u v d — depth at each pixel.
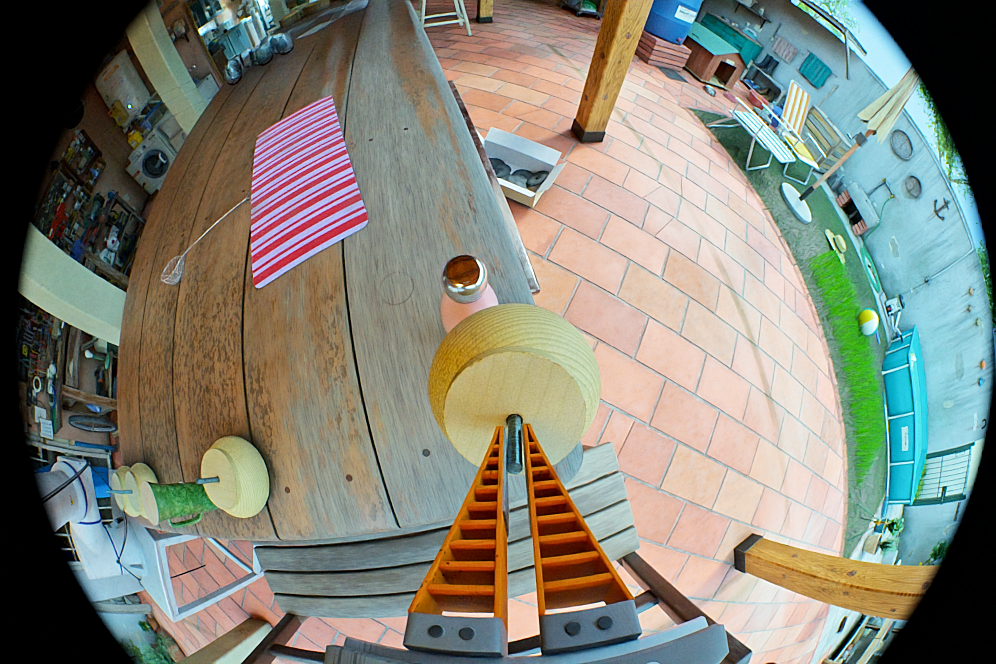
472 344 0.183
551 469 0.127
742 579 0.948
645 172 1.557
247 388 0.365
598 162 1.543
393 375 0.388
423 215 0.456
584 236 1.389
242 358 0.376
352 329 0.401
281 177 0.472
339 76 0.599
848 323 1.399
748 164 1.662
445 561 0.085
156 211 0.457
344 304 0.410
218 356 0.372
